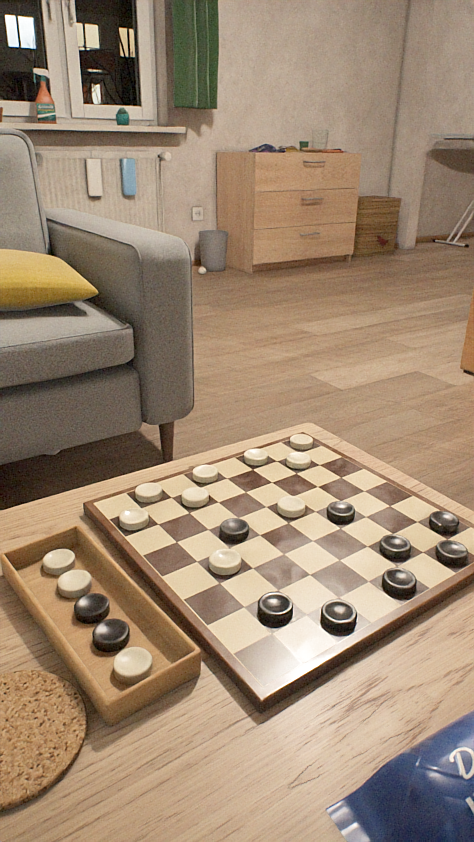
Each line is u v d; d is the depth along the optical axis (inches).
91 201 143.13
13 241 66.98
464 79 201.63
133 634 18.44
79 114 144.24
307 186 159.58
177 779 14.43
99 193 141.86
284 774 14.58
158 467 28.23
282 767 14.74
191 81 140.93
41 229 69.40
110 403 57.28
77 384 54.95
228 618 18.67
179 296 56.44
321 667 17.05
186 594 19.63
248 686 16.35
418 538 22.57
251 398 82.37
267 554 21.59
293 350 101.62
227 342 105.28
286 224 160.14
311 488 25.75
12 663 17.57
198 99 146.18
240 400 81.69
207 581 20.23
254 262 158.77
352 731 15.66
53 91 139.46
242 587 19.97
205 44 140.23
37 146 137.41
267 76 162.36
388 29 178.26
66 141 140.42
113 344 54.01
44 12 133.03
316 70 169.88
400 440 71.21
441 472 64.39
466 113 207.60
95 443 69.62
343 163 163.41
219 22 150.25
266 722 15.88
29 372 50.67
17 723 15.50
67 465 64.83
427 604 19.51
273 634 18.08
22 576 20.84
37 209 68.66
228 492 25.38
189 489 24.96
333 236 170.39
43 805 13.83
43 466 64.59
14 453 53.72
